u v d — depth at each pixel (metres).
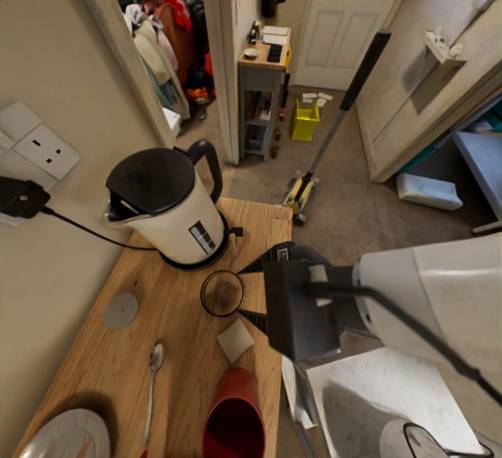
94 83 0.285
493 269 0.082
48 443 0.245
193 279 0.362
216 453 0.205
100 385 0.282
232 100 1.181
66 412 0.256
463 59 0.989
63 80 0.244
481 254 0.089
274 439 0.257
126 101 0.351
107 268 0.377
